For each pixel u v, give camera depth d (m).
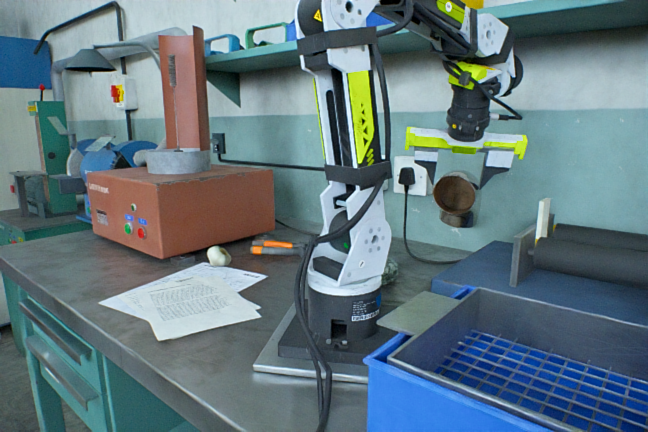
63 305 0.692
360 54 0.468
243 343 0.563
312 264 0.554
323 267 0.535
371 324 0.527
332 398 0.449
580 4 0.584
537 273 0.668
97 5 1.907
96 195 1.030
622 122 0.738
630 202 0.750
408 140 0.708
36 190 1.866
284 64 1.173
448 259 0.898
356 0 0.447
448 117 0.664
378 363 0.351
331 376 0.454
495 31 0.591
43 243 1.042
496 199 0.904
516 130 0.855
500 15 0.654
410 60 0.977
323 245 0.560
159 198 0.846
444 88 0.936
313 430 0.402
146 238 0.896
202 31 0.988
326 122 0.522
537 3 0.619
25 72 2.241
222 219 0.971
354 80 0.463
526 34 0.776
